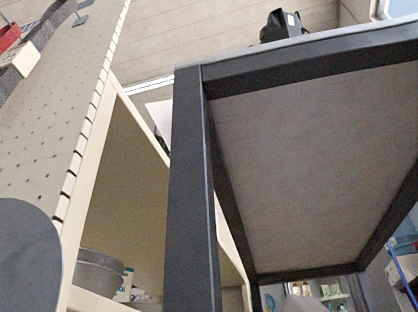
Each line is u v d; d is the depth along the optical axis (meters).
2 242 0.145
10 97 0.420
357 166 0.600
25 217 0.156
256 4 2.902
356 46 0.343
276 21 0.771
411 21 0.351
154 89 3.679
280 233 0.860
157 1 2.834
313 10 2.967
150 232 0.801
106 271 0.372
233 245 1.429
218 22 3.034
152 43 3.186
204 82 0.368
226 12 2.955
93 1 0.588
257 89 0.381
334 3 2.909
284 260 1.060
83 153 0.307
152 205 0.682
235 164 0.575
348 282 2.322
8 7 2.772
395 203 0.715
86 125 0.320
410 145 0.552
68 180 0.271
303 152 0.554
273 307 2.943
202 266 0.217
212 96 0.387
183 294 0.207
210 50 3.285
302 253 1.009
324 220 0.802
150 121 4.121
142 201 0.665
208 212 0.246
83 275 0.349
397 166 0.608
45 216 0.157
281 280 1.160
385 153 0.569
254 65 0.364
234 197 0.645
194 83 0.365
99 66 0.392
